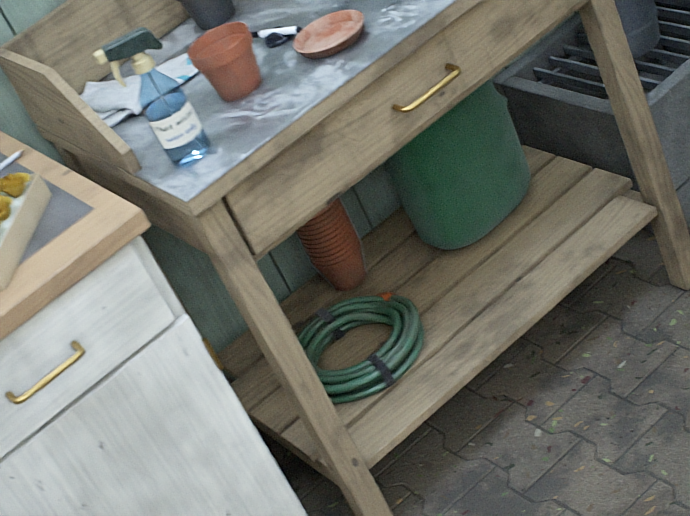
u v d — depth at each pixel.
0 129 2.511
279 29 2.358
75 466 2.066
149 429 2.122
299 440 2.548
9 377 1.966
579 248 2.660
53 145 2.578
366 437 2.478
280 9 2.486
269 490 2.285
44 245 2.031
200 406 2.163
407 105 2.244
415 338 2.607
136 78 2.501
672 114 2.812
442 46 2.251
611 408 2.604
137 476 2.133
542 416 2.664
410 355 2.587
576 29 3.167
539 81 3.111
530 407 2.698
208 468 2.204
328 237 2.775
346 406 2.571
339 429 2.359
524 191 2.843
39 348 1.981
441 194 2.717
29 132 2.544
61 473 2.056
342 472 2.389
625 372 2.665
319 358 2.724
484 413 2.740
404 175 2.715
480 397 2.783
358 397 2.562
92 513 2.105
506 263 2.719
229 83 2.230
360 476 2.415
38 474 2.035
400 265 2.864
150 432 2.125
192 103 2.317
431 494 2.619
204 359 2.144
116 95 2.419
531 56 3.127
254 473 2.258
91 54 2.547
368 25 2.277
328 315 2.738
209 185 2.067
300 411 2.333
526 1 2.324
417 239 2.914
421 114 2.265
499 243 2.783
